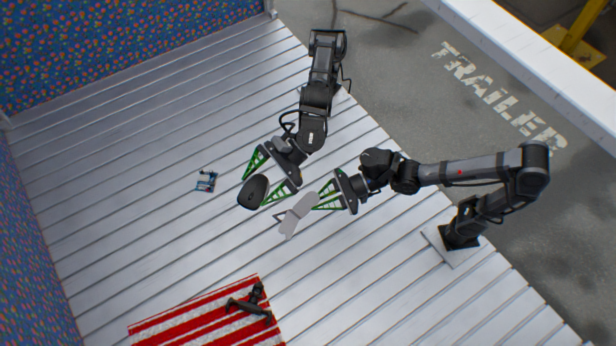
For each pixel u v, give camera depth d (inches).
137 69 63.71
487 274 48.18
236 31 68.32
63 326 40.89
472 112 105.19
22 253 40.74
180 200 52.45
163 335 44.13
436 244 49.50
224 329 44.52
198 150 56.34
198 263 48.34
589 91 12.51
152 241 49.63
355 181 43.39
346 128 58.57
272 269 48.11
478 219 43.34
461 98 107.49
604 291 82.53
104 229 50.31
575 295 82.04
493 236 88.14
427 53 115.64
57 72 57.96
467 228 44.43
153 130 57.91
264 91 61.83
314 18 122.34
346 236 50.31
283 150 35.86
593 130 12.17
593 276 84.04
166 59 64.87
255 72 63.75
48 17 52.16
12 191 47.78
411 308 46.09
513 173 36.25
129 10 57.37
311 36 44.96
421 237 50.39
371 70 112.05
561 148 99.95
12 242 39.80
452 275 48.06
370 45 116.93
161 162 55.27
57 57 56.44
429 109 105.48
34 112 59.21
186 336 44.11
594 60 114.65
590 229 89.29
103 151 56.02
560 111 12.77
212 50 66.02
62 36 54.81
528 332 44.98
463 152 98.94
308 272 47.99
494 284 47.63
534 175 34.91
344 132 58.21
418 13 124.15
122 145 56.56
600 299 81.71
